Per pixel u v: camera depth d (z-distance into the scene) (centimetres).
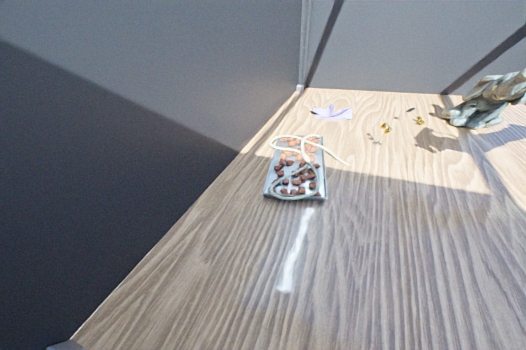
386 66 84.2
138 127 28.3
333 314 29.2
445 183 47.6
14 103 17.0
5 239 19.2
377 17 70.5
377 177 50.6
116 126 25.4
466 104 64.5
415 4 64.6
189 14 30.1
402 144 60.9
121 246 32.1
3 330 21.3
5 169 17.8
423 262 34.0
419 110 77.6
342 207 44.1
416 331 27.2
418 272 32.9
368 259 35.0
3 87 16.2
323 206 44.6
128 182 29.6
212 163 49.8
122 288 33.9
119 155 27.0
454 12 63.5
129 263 34.9
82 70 20.5
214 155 49.5
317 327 28.2
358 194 46.7
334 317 29.0
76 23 19.0
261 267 35.1
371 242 37.4
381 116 75.8
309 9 72.0
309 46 86.5
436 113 74.8
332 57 87.7
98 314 31.2
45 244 22.4
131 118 26.9
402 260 34.5
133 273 35.8
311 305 30.3
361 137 65.4
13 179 18.4
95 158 24.4
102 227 28.1
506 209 41.0
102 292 31.6
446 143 59.9
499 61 71.1
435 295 30.2
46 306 24.6
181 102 34.1
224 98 45.6
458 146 58.4
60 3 17.6
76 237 25.2
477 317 27.9
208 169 48.9
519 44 65.5
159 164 34.0
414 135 64.3
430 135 63.7
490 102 58.5
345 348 26.3
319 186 46.3
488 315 28.0
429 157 55.3
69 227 24.1
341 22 75.1
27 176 19.2
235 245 38.7
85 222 25.7
